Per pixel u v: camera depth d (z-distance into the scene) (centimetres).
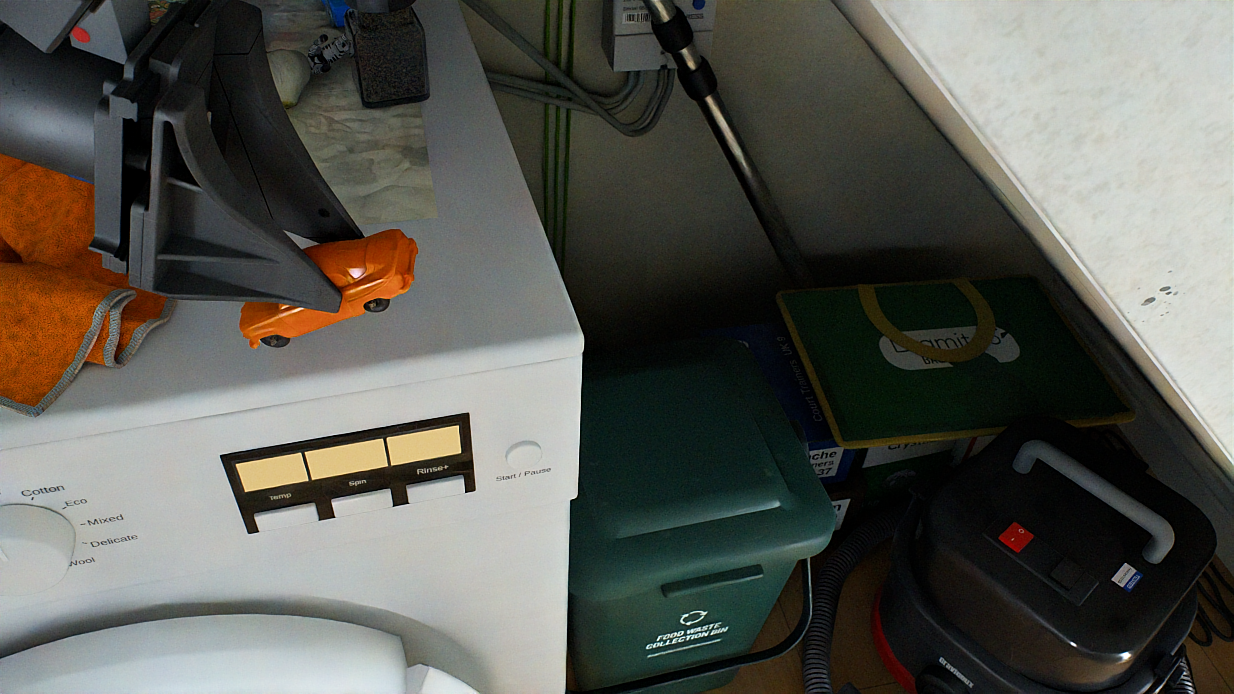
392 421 52.9
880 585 130.5
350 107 68.7
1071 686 104.5
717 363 116.1
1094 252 35.8
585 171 142.4
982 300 145.1
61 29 30.2
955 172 157.8
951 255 171.1
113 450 48.7
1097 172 33.0
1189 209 35.2
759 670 130.5
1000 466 117.8
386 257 44.0
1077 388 132.5
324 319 45.2
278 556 58.1
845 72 140.1
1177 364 42.0
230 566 58.5
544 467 59.3
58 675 55.9
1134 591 105.7
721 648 118.2
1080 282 54.6
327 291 43.2
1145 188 34.0
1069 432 121.8
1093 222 34.6
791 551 100.3
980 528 110.9
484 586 67.6
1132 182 33.6
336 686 61.1
